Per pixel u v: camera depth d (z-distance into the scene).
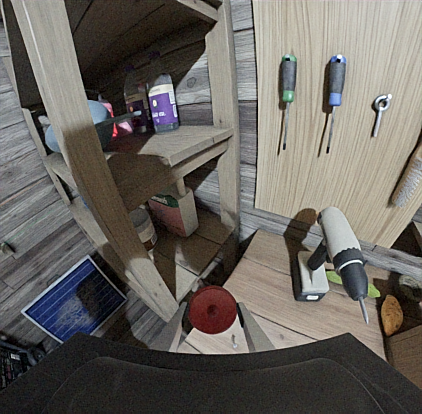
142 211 0.565
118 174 0.232
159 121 0.460
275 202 0.490
